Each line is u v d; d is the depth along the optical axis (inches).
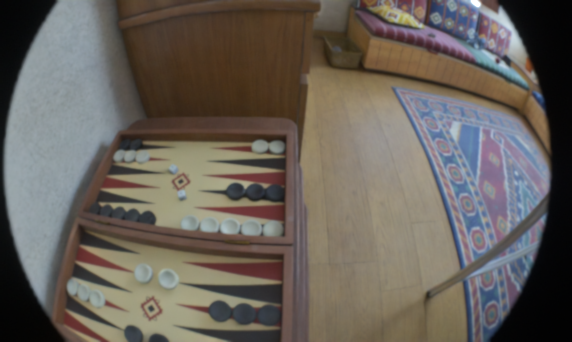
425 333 25.07
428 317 26.75
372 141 50.63
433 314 26.91
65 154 12.66
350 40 82.71
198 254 12.34
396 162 46.88
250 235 12.31
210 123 19.52
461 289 28.68
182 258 12.12
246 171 16.08
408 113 57.66
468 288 28.31
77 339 6.98
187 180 15.52
